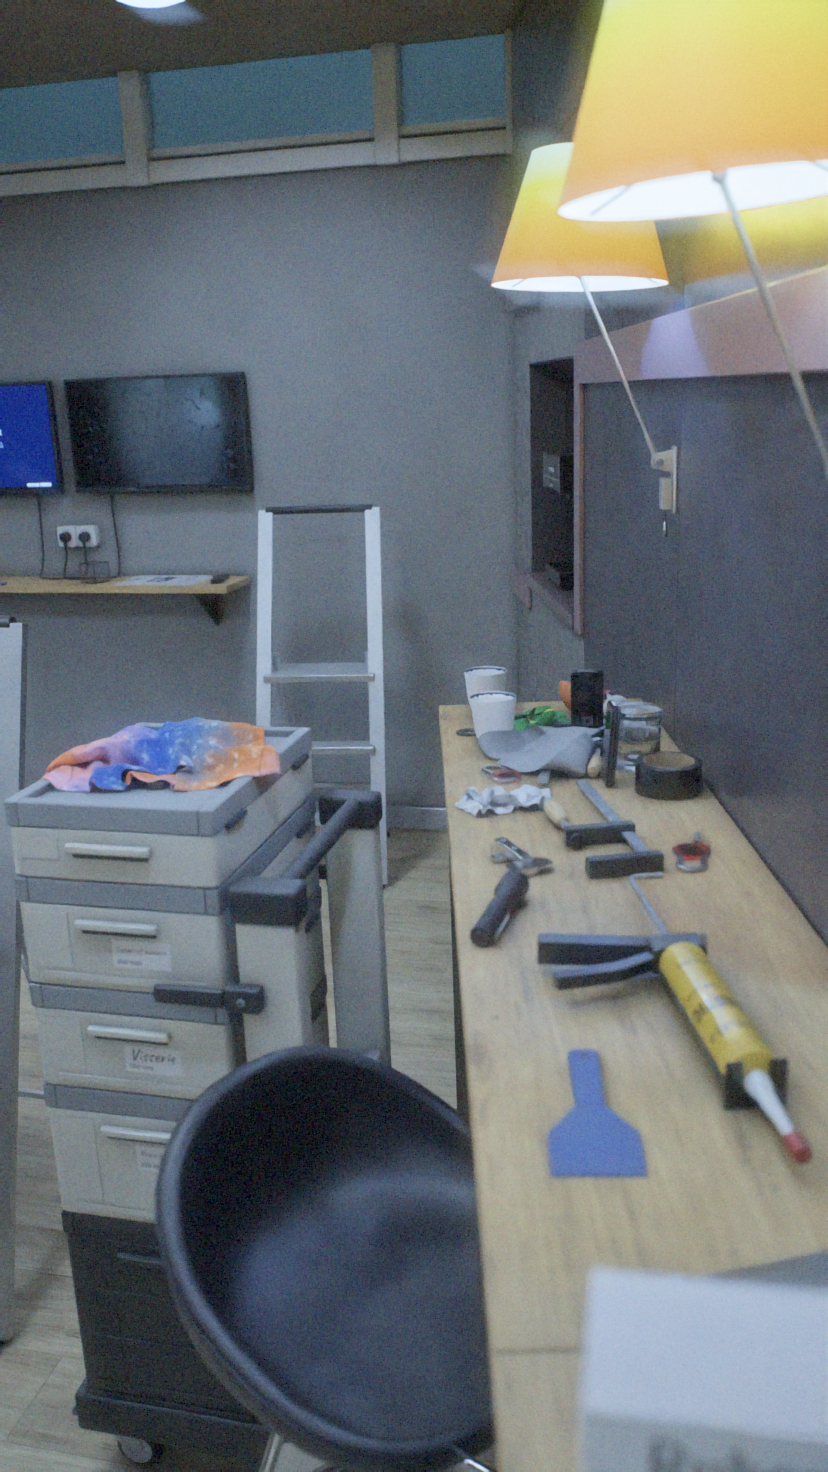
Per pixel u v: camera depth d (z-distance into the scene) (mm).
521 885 1436
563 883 1509
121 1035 1661
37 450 4657
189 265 4381
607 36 984
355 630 4618
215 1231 1359
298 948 1570
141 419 4522
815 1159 958
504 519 4364
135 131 4257
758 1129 999
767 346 1401
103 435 4576
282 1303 1325
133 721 4958
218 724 1926
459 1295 1330
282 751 1793
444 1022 3301
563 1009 1204
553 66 3214
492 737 2038
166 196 4332
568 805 1789
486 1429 1147
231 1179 1399
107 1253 1792
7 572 4906
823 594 1292
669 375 1941
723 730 1747
